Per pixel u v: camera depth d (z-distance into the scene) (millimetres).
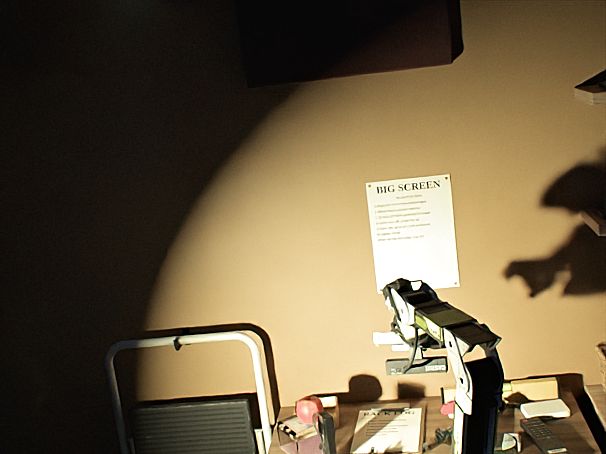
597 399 2075
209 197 2143
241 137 2097
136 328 2250
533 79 1995
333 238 2137
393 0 1942
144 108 2104
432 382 2206
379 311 2172
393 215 2105
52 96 2119
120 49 2074
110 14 2055
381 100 2042
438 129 2045
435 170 2070
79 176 2163
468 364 1382
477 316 2150
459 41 1991
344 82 2040
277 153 2098
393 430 2037
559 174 2043
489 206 2079
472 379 1365
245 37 1995
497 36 1980
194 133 2107
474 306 2144
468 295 2139
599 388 2133
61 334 2276
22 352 2301
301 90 2055
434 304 1551
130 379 2289
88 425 2335
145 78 2085
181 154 2123
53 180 2172
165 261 2196
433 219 2097
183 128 2106
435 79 2017
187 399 2286
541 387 2103
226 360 2247
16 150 2163
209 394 2276
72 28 2073
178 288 2211
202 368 2260
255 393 2262
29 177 2177
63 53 2090
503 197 2070
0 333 2293
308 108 2064
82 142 2140
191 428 2186
